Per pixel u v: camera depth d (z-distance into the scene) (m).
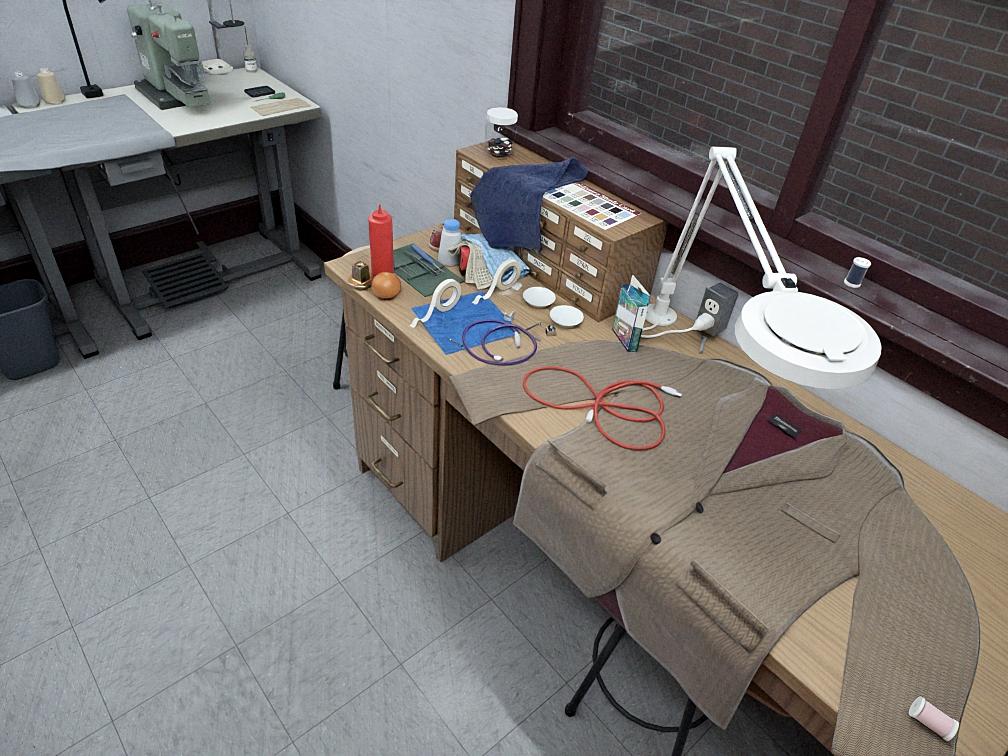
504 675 1.802
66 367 2.563
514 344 1.560
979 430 1.272
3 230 2.597
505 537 2.129
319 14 2.466
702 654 1.120
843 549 1.185
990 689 1.020
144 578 1.938
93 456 2.254
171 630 1.830
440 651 1.839
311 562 2.015
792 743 1.724
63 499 2.119
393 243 1.853
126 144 2.269
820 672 1.021
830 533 1.208
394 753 1.641
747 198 1.221
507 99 1.894
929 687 1.012
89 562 1.964
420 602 1.943
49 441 2.289
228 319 2.848
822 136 1.356
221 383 2.557
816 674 1.018
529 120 1.841
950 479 1.338
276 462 2.290
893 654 1.048
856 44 1.248
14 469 2.192
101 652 1.773
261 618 1.873
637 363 1.534
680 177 1.646
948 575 1.165
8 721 1.634
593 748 1.681
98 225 2.548
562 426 1.373
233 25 2.689
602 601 1.299
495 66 1.880
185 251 3.202
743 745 1.712
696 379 1.504
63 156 2.169
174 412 2.429
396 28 2.153
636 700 1.777
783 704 1.096
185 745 1.622
